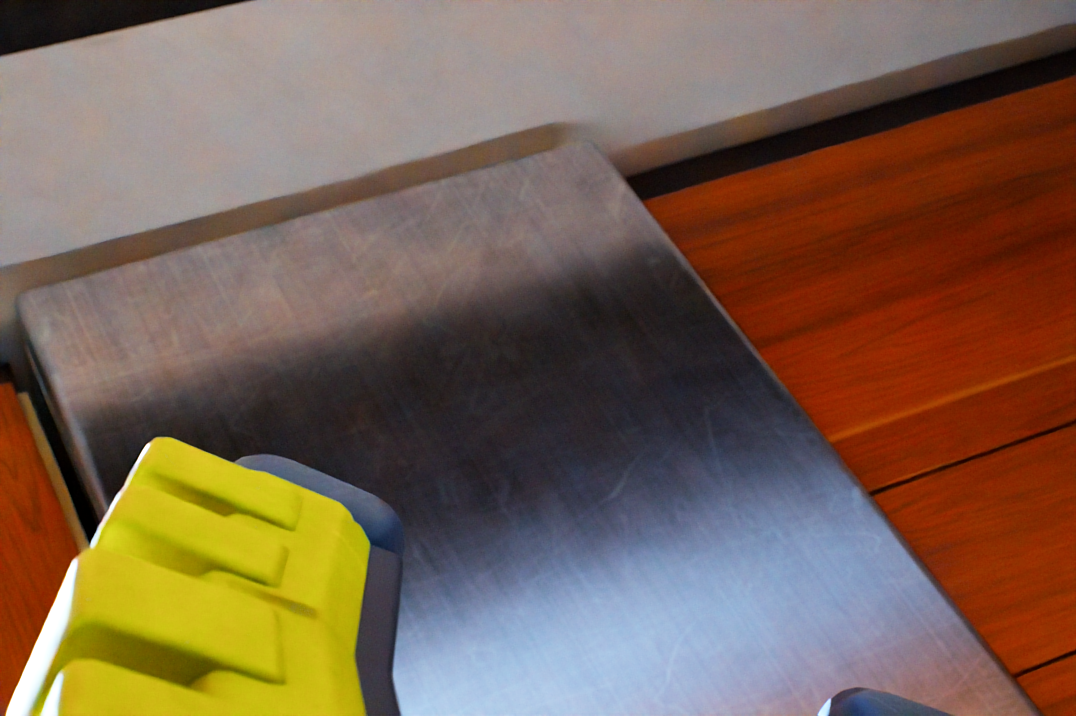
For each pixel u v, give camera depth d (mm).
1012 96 2006
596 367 1646
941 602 1477
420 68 1783
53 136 1660
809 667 1430
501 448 1577
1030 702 1417
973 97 2103
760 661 1432
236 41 1676
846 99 2064
